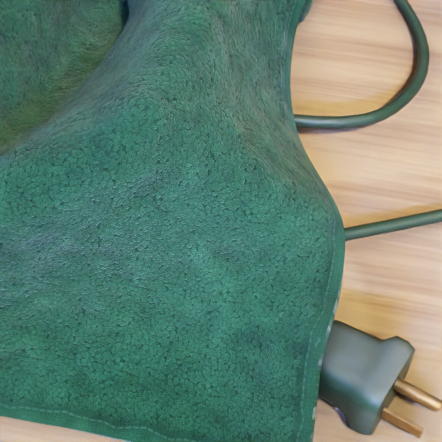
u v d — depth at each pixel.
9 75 0.389
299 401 0.350
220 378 0.364
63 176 0.322
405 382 0.349
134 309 0.363
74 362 0.366
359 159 0.438
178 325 0.366
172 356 0.367
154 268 0.356
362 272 0.404
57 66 0.417
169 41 0.344
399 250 0.410
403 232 0.415
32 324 0.360
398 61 0.472
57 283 0.352
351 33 0.484
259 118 0.371
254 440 0.355
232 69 0.365
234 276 0.362
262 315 0.365
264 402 0.356
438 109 0.454
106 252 0.347
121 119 0.325
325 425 0.366
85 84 0.368
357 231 0.405
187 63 0.343
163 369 0.367
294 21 0.408
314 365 0.349
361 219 0.419
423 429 0.351
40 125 0.380
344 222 0.419
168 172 0.336
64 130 0.329
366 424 0.350
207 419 0.361
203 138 0.338
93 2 0.452
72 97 0.368
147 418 0.363
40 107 0.396
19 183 0.319
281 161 0.364
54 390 0.366
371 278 0.402
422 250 0.409
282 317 0.362
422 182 0.430
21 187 0.319
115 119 0.325
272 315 0.364
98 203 0.331
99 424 0.363
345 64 0.472
